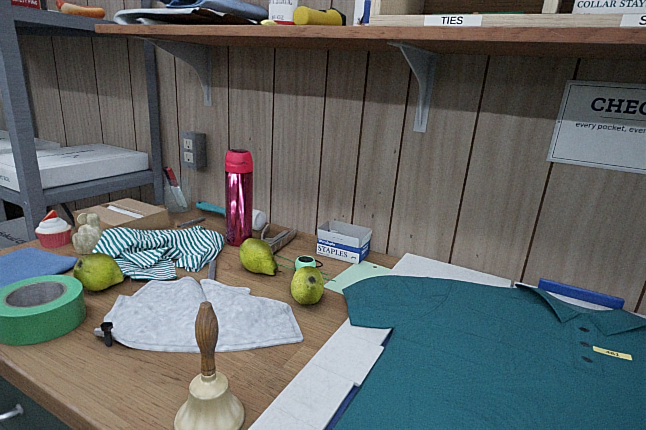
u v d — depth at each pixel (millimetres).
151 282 771
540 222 813
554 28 511
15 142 929
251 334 638
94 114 1419
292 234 1022
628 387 535
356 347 585
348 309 668
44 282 661
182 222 1093
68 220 1688
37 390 524
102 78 1348
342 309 734
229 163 901
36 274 748
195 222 1091
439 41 594
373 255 970
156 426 470
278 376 561
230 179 911
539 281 792
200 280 752
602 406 499
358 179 986
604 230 763
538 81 752
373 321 644
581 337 638
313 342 638
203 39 888
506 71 773
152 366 563
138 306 671
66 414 499
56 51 1430
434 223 921
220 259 895
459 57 807
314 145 1021
